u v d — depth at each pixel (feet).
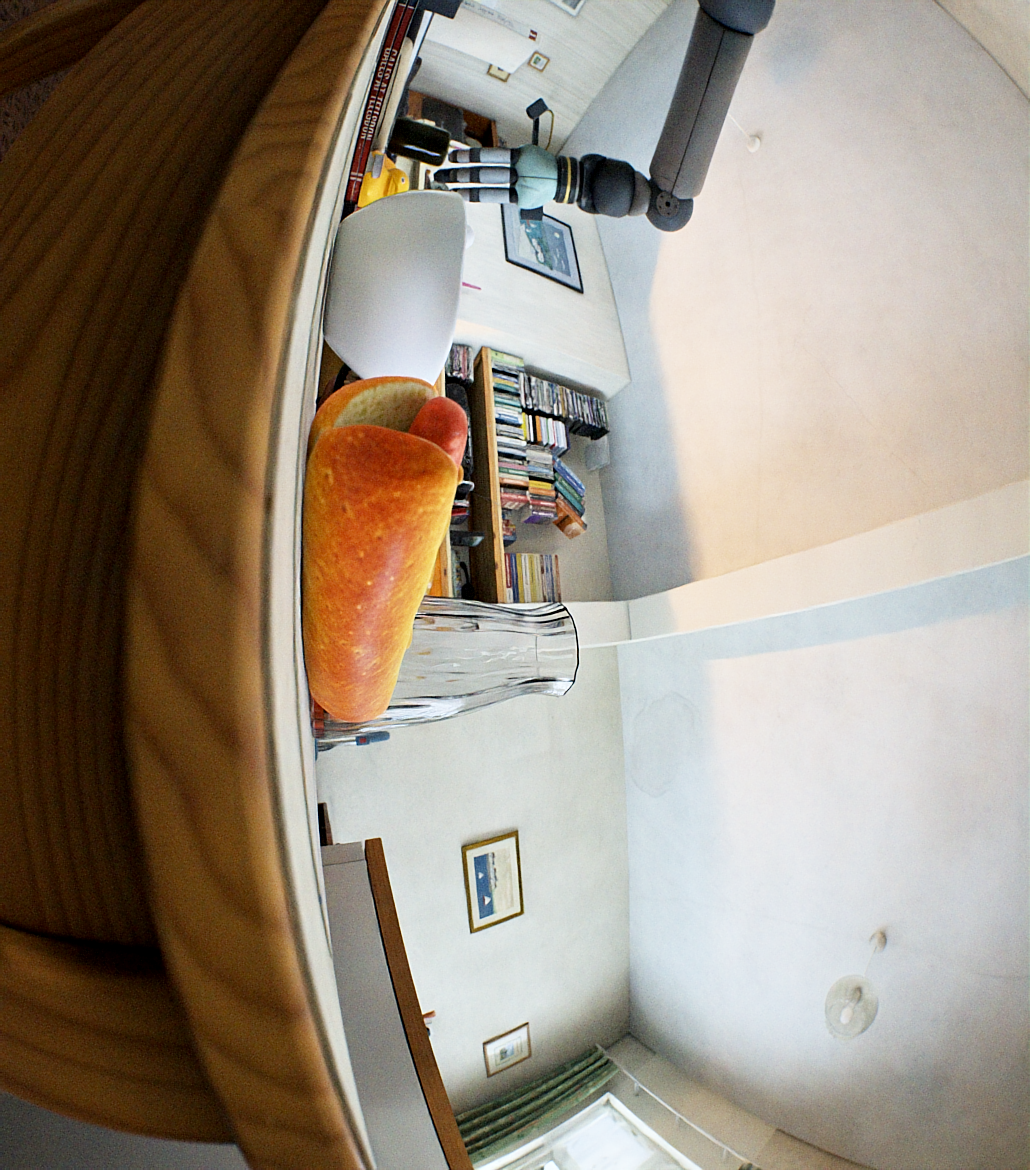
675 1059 6.454
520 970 6.849
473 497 7.568
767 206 4.743
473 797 6.944
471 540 6.483
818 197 3.851
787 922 4.883
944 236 2.202
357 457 0.310
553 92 8.002
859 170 3.043
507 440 7.012
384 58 0.522
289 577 0.239
